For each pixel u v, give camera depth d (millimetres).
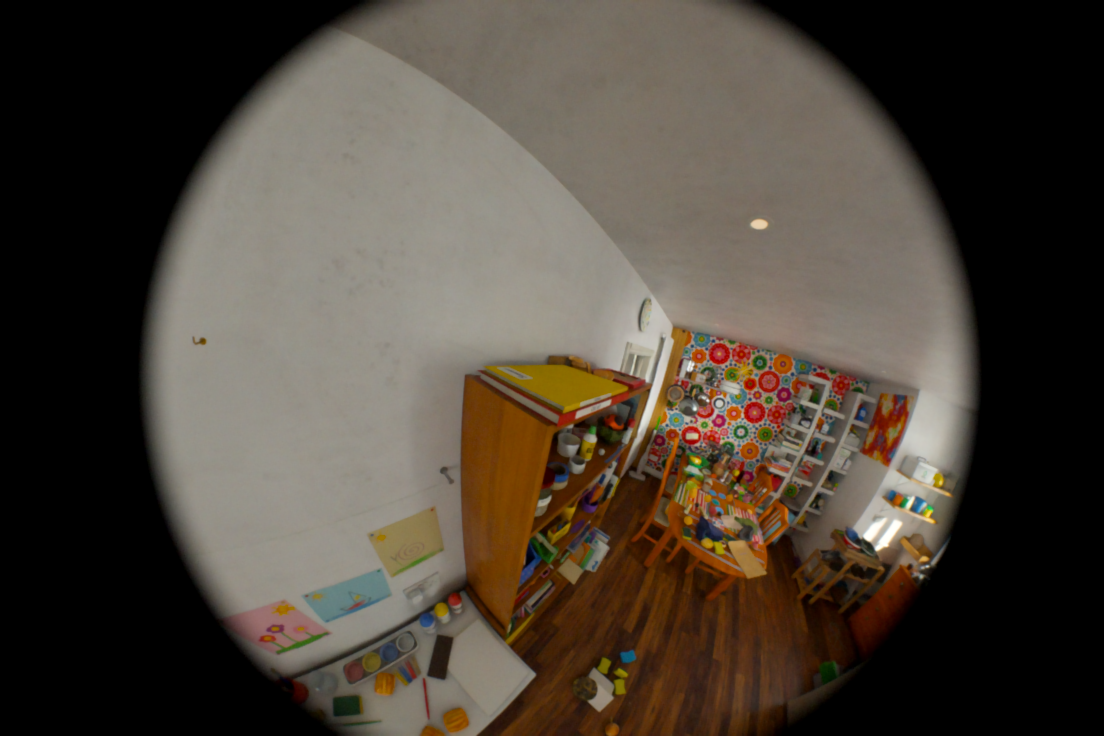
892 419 734
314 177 135
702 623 903
